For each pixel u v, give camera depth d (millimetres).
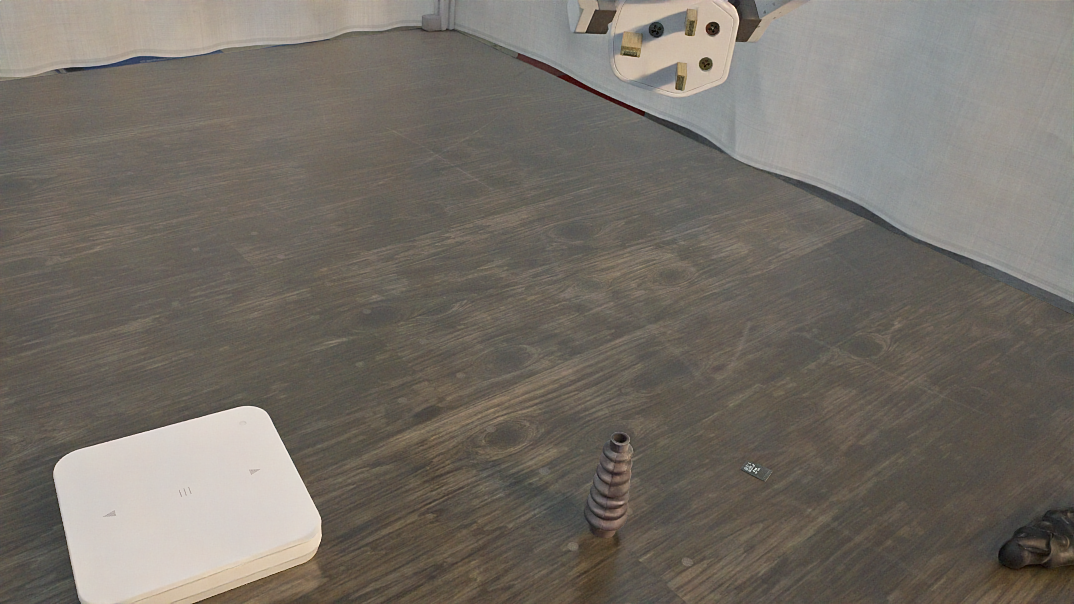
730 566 424
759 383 552
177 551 376
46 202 660
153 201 678
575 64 1021
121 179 703
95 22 894
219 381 504
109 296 565
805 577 422
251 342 538
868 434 520
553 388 528
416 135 838
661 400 528
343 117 859
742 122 849
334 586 392
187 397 489
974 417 544
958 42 683
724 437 505
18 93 832
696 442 499
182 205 677
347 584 393
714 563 424
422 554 412
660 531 439
